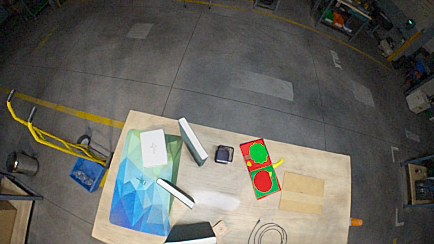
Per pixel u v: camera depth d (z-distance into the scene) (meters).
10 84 1.957
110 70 2.111
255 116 1.945
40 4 2.796
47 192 1.401
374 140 1.912
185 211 0.738
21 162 1.235
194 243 0.473
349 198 0.772
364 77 2.463
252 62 2.290
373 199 1.540
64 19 2.682
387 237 1.287
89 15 2.694
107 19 2.612
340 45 2.777
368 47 2.990
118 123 1.811
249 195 0.783
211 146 0.876
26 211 1.120
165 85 2.046
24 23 2.764
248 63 2.276
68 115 1.807
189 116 1.897
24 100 1.848
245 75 2.182
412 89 2.216
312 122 1.962
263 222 0.728
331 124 1.970
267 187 0.789
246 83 2.129
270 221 0.730
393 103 2.295
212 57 2.277
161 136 0.844
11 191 1.167
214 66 2.211
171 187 0.563
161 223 0.704
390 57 2.832
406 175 1.671
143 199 0.744
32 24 2.703
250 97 2.046
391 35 2.711
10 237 0.939
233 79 2.141
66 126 1.746
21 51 2.301
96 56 2.215
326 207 0.755
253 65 2.268
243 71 2.208
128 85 2.023
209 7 2.774
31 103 1.836
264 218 0.736
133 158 0.822
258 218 0.736
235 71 2.198
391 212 1.438
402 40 2.341
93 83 2.015
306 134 1.889
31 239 1.128
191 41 2.392
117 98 1.940
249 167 0.829
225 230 0.687
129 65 2.155
